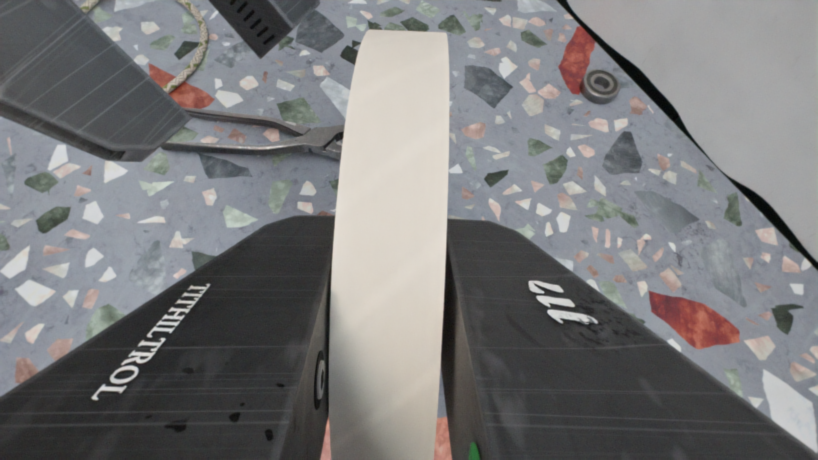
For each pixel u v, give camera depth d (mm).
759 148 443
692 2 455
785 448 50
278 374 56
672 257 438
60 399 52
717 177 481
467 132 484
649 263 434
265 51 125
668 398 56
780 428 53
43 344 368
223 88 487
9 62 82
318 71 505
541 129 492
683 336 406
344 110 485
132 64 92
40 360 363
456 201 448
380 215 79
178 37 512
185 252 408
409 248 78
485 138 482
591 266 428
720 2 432
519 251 88
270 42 120
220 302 70
